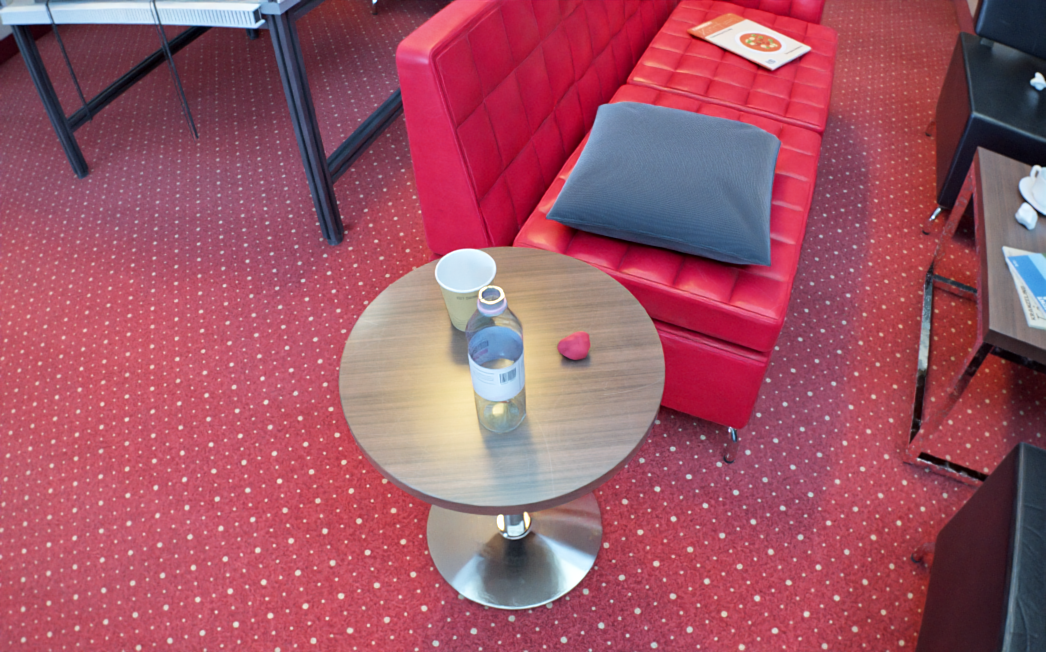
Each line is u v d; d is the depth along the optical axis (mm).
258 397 1568
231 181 2144
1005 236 1202
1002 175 1340
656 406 887
